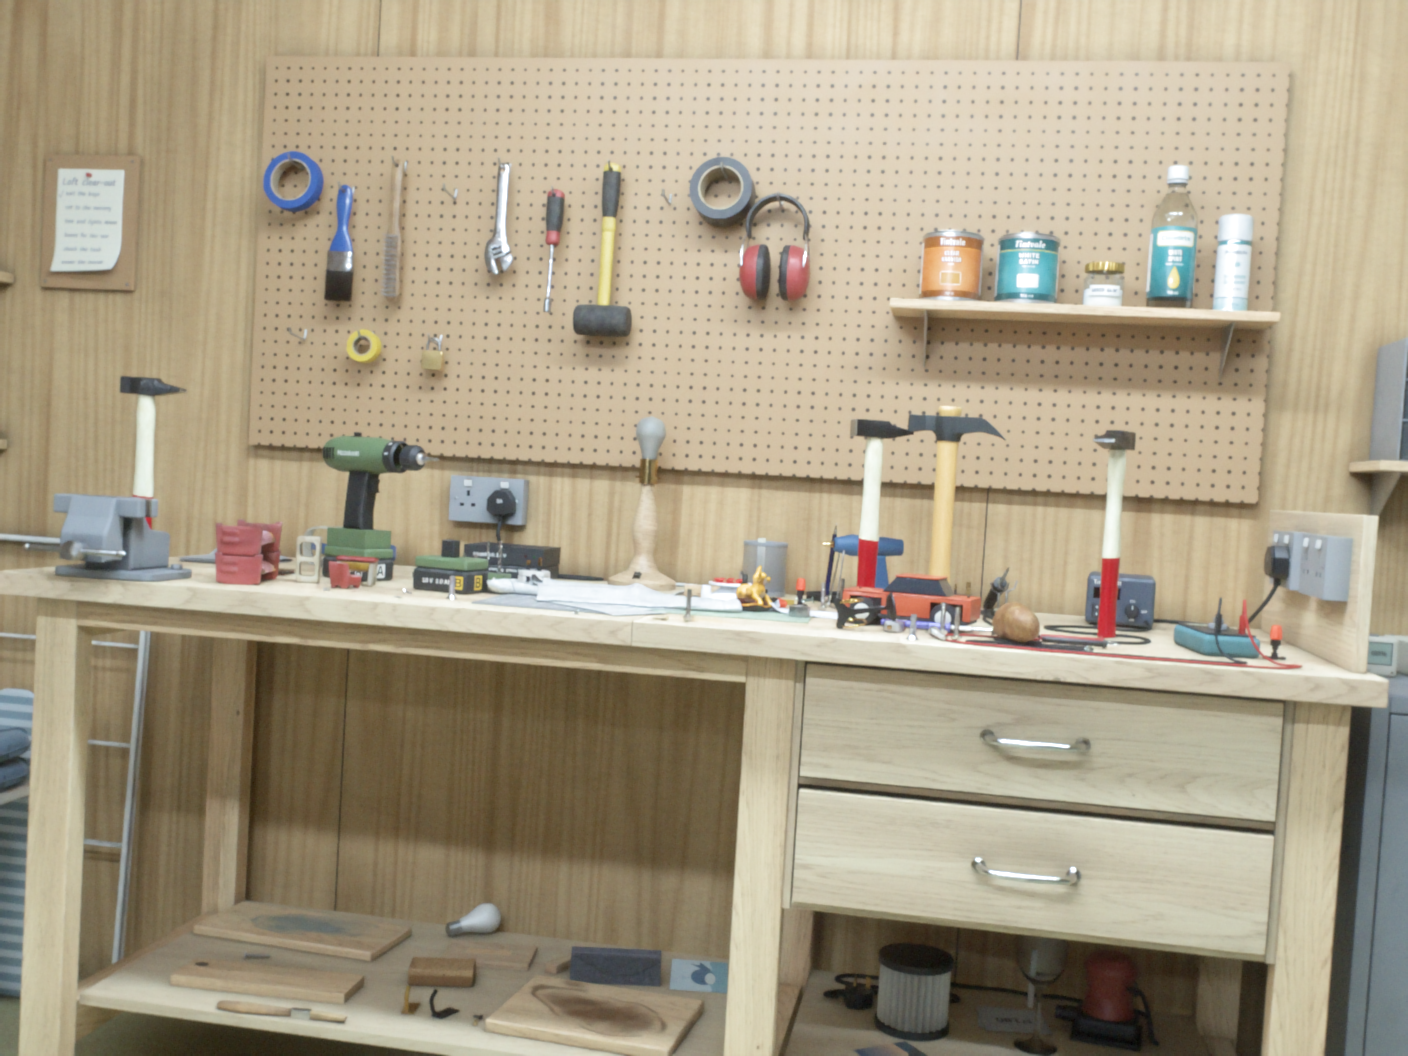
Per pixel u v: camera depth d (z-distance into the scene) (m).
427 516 2.759
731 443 2.620
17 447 2.916
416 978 2.394
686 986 2.463
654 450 2.560
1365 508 2.449
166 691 2.870
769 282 2.578
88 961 2.919
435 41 2.730
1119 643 2.068
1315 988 1.887
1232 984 2.424
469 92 2.693
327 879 2.818
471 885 2.763
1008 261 2.419
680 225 2.626
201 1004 2.260
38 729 2.221
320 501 2.798
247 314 2.816
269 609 2.090
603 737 2.707
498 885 2.753
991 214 2.524
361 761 2.798
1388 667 2.195
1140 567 2.519
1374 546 1.867
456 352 2.711
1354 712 2.067
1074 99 2.492
